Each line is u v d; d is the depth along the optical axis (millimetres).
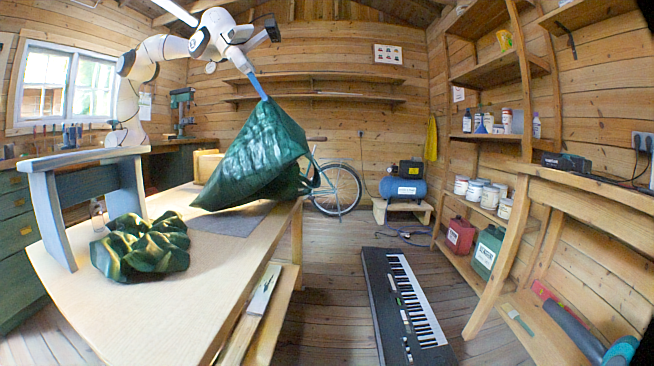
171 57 589
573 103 406
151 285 237
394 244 1695
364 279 1241
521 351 400
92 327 116
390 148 2432
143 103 1845
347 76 2166
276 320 689
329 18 2292
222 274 303
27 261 308
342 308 988
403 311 832
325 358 671
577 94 366
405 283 1078
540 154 692
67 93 867
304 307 997
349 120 2435
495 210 895
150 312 186
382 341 660
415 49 2162
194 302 228
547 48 470
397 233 1910
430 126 2122
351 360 654
